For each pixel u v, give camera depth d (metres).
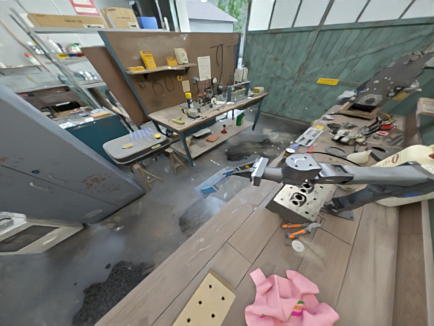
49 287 1.048
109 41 1.032
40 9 2.485
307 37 2.059
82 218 1.192
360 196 0.476
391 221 0.618
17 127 0.613
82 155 0.871
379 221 0.619
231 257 0.532
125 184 1.286
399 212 0.648
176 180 1.828
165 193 1.674
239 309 0.429
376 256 0.522
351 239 0.568
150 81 1.403
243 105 1.819
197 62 1.623
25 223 0.943
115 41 1.054
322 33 1.939
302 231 0.577
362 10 1.612
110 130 1.598
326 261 0.514
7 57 2.560
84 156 0.883
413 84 1.127
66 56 2.112
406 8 1.445
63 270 1.126
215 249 0.554
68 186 0.934
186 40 1.390
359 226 0.605
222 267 0.510
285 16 2.055
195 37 1.431
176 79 1.579
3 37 2.417
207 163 2.065
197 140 2.207
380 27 1.625
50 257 1.198
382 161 0.797
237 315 0.419
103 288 1.035
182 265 0.518
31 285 1.060
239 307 0.432
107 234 1.330
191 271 0.503
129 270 1.113
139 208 1.531
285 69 2.519
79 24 1.806
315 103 2.599
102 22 1.928
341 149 1.001
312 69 2.270
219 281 0.415
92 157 0.951
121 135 1.725
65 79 3.178
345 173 0.317
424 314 0.365
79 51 3.011
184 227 1.359
